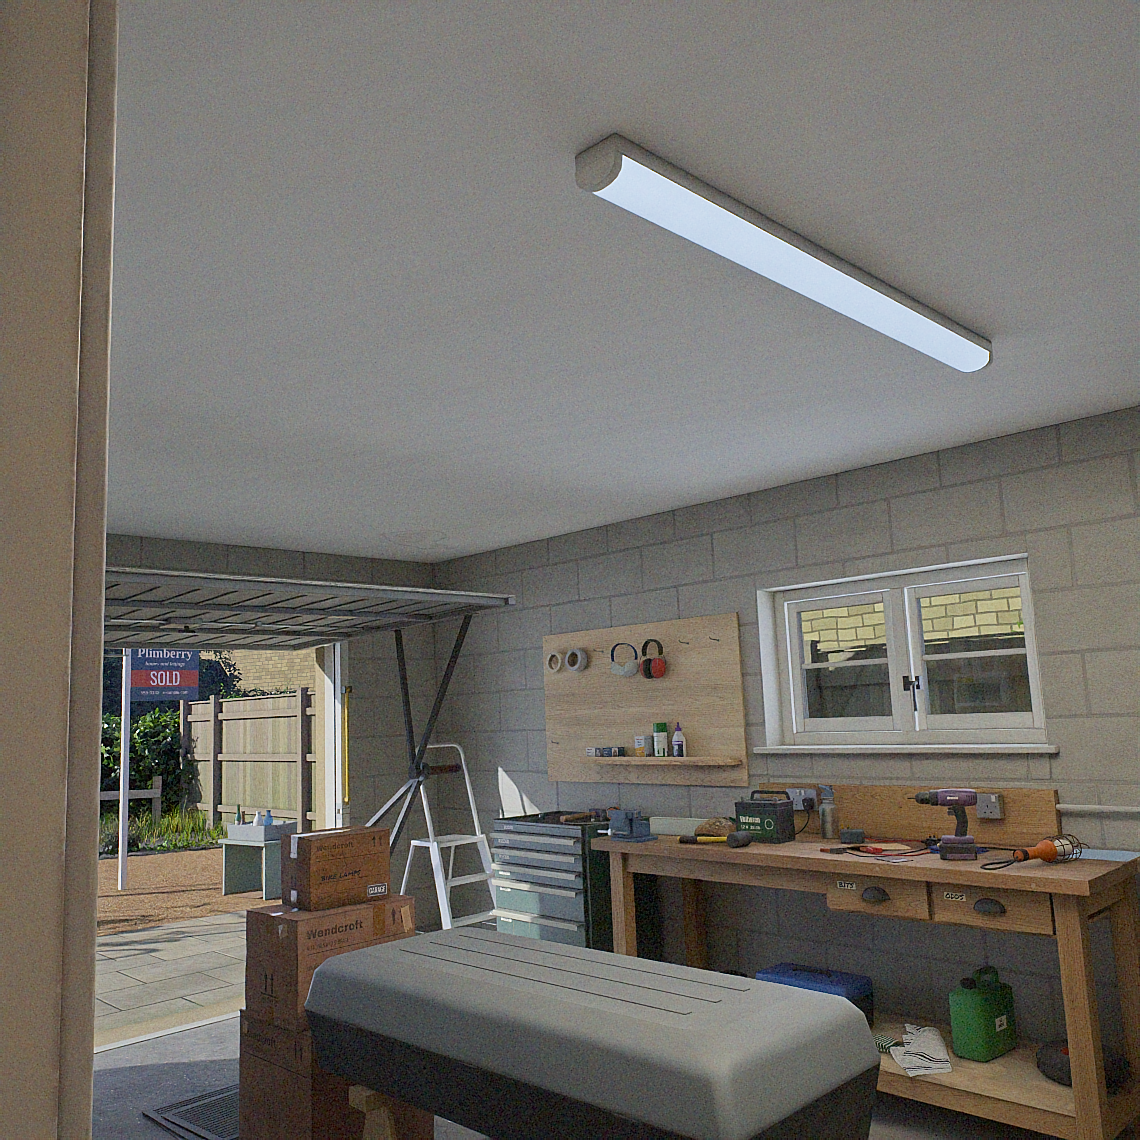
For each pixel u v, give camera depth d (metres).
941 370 2.951
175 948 6.577
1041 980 3.501
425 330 2.482
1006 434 3.708
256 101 1.544
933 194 1.916
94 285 0.387
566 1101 2.120
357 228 1.954
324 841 3.245
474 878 5.317
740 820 3.968
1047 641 3.563
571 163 1.755
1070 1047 2.896
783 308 2.438
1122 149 1.785
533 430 3.396
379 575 5.929
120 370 2.669
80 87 0.385
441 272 2.163
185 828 13.283
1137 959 3.204
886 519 4.044
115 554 4.862
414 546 5.578
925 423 3.514
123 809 9.185
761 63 1.503
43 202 0.370
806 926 4.177
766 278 2.263
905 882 3.291
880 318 2.337
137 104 1.539
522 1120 2.228
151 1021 4.947
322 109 1.571
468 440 3.485
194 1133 3.517
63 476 0.362
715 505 4.673
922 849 3.539
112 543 4.859
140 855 11.555
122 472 3.720
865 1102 2.199
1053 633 3.551
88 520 0.374
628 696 4.952
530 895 4.669
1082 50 1.504
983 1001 3.320
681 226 1.846
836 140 1.718
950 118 1.667
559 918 4.523
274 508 4.448
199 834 13.014
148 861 11.004
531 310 2.386
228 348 2.546
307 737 12.162
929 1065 3.274
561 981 2.443
